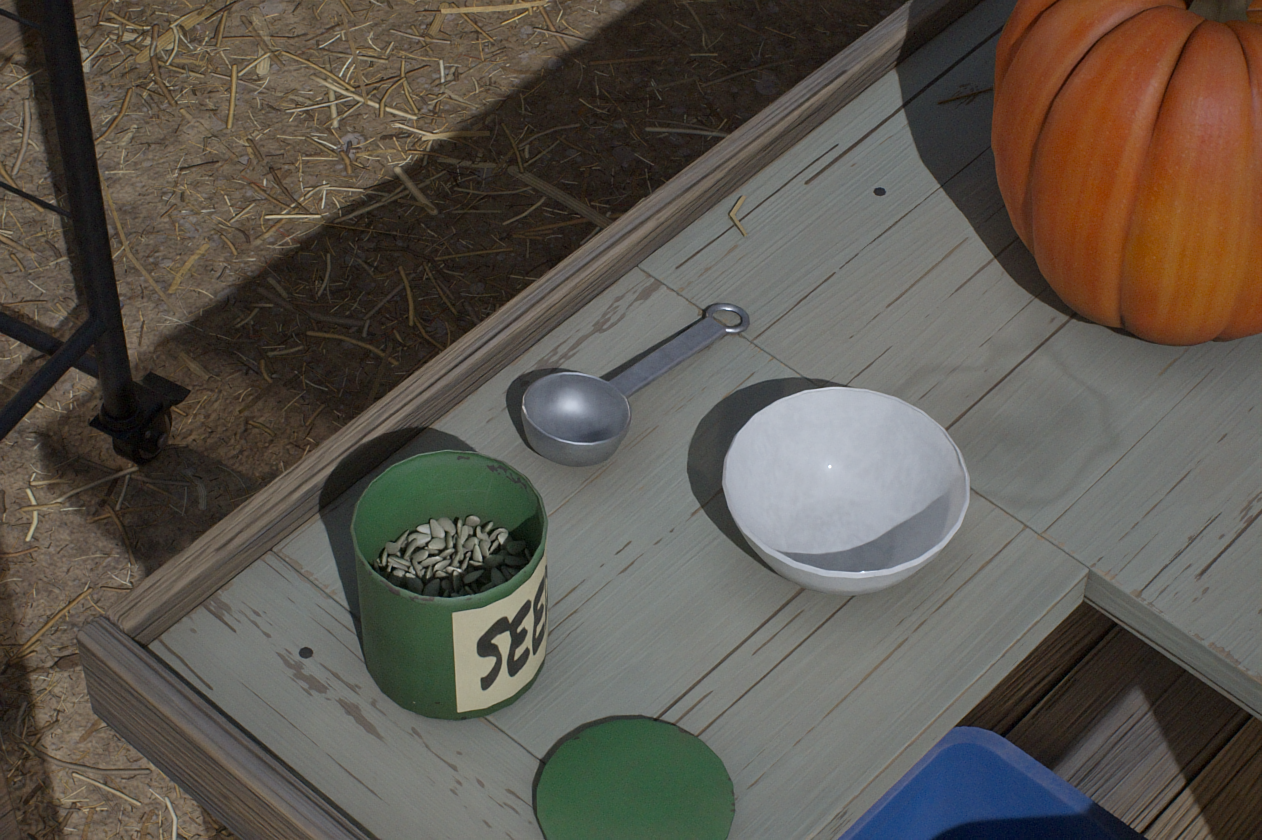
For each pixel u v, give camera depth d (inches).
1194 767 84.72
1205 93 59.22
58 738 97.08
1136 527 61.26
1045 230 62.59
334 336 109.56
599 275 65.15
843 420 61.24
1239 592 60.13
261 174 115.34
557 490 61.69
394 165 115.77
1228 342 64.88
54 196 114.38
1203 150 59.47
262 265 111.98
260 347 109.13
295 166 115.67
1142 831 83.56
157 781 96.03
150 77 119.12
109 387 100.93
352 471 61.47
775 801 56.54
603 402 62.63
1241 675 58.92
